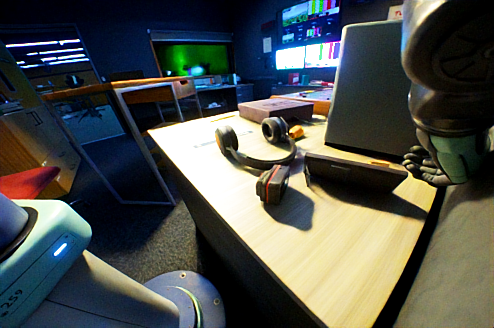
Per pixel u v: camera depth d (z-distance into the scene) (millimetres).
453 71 71
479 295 69
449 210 189
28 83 1982
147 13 2443
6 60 1637
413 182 271
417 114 114
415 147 226
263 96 3590
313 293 143
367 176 235
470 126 102
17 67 1830
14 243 159
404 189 257
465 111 93
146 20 2487
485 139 133
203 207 380
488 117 90
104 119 4839
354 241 186
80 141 2964
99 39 2262
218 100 3880
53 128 1631
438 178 182
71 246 213
